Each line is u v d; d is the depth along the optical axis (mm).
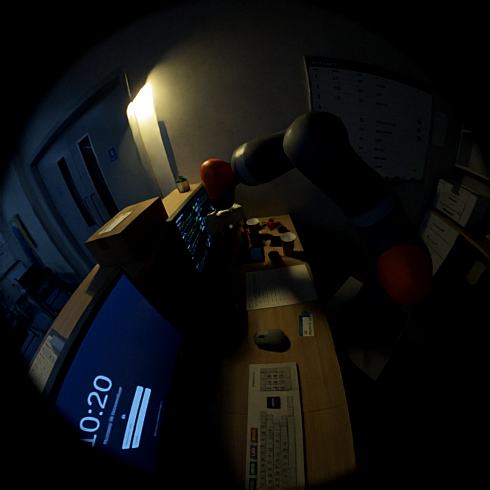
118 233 336
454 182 706
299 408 292
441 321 745
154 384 266
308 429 243
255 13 364
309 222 1226
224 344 504
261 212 1193
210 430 270
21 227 1112
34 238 1328
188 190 929
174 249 899
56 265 1683
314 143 228
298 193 1088
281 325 532
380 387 624
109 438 97
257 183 450
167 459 180
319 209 1153
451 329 639
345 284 725
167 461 174
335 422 238
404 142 733
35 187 978
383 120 682
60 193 1159
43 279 1393
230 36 473
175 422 278
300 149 247
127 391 190
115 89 672
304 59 541
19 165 704
